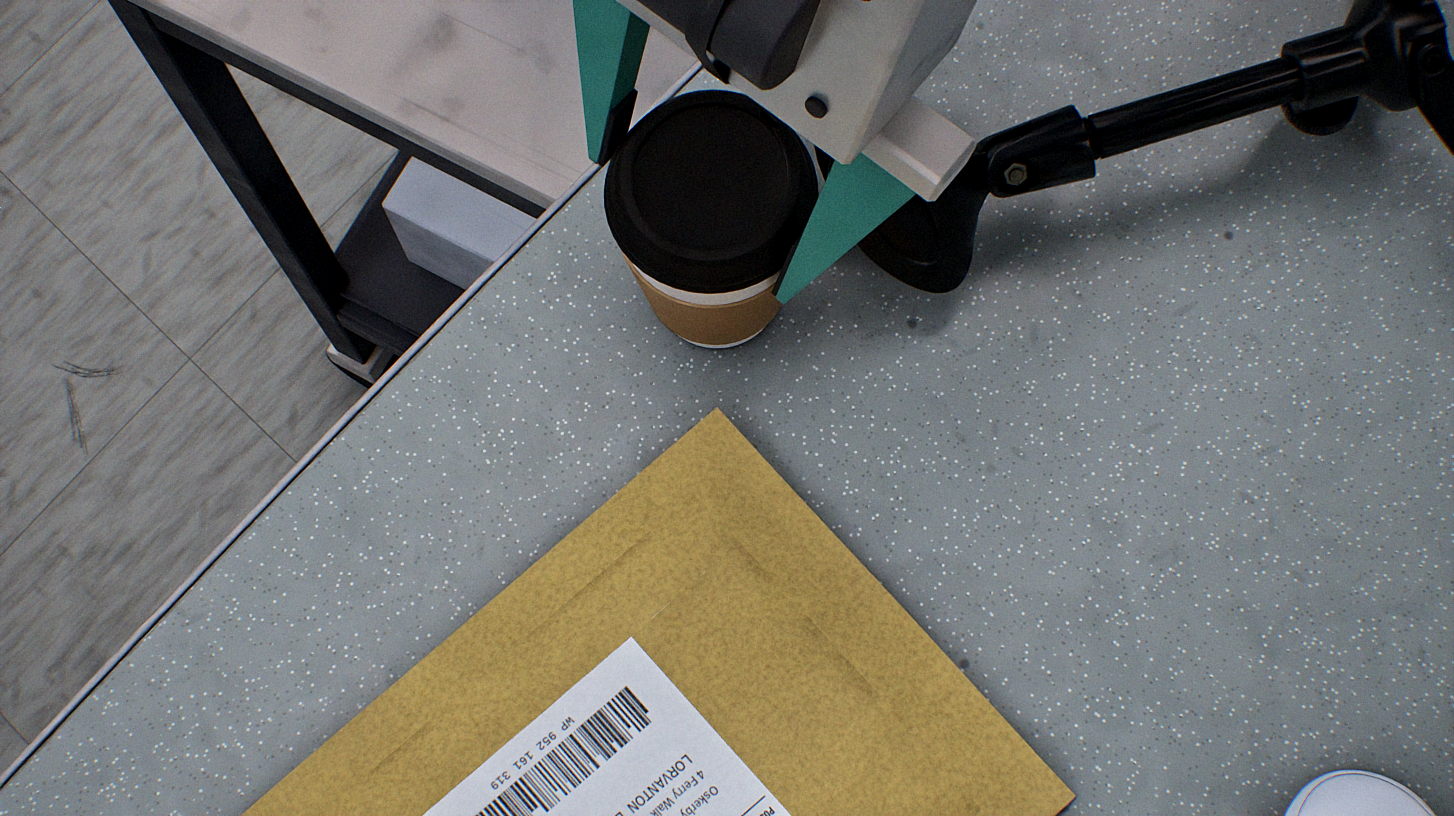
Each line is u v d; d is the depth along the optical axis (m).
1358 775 0.639
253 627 0.679
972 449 0.689
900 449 0.690
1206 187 0.713
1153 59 0.727
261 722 0.670
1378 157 0.715
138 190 1.593
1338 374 0.693
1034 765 0.652
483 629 0.668
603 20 0.561
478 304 0.708
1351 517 0.679
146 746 0.669
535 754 0.647
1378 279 0.702
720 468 0.680
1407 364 0.693
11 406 1.546
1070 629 0.671
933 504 0.684
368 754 0.657
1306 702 0.662
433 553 0.685
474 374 0.701
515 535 0.686
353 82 0.872
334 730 0.669
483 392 0.700
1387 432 0.687
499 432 0.696
